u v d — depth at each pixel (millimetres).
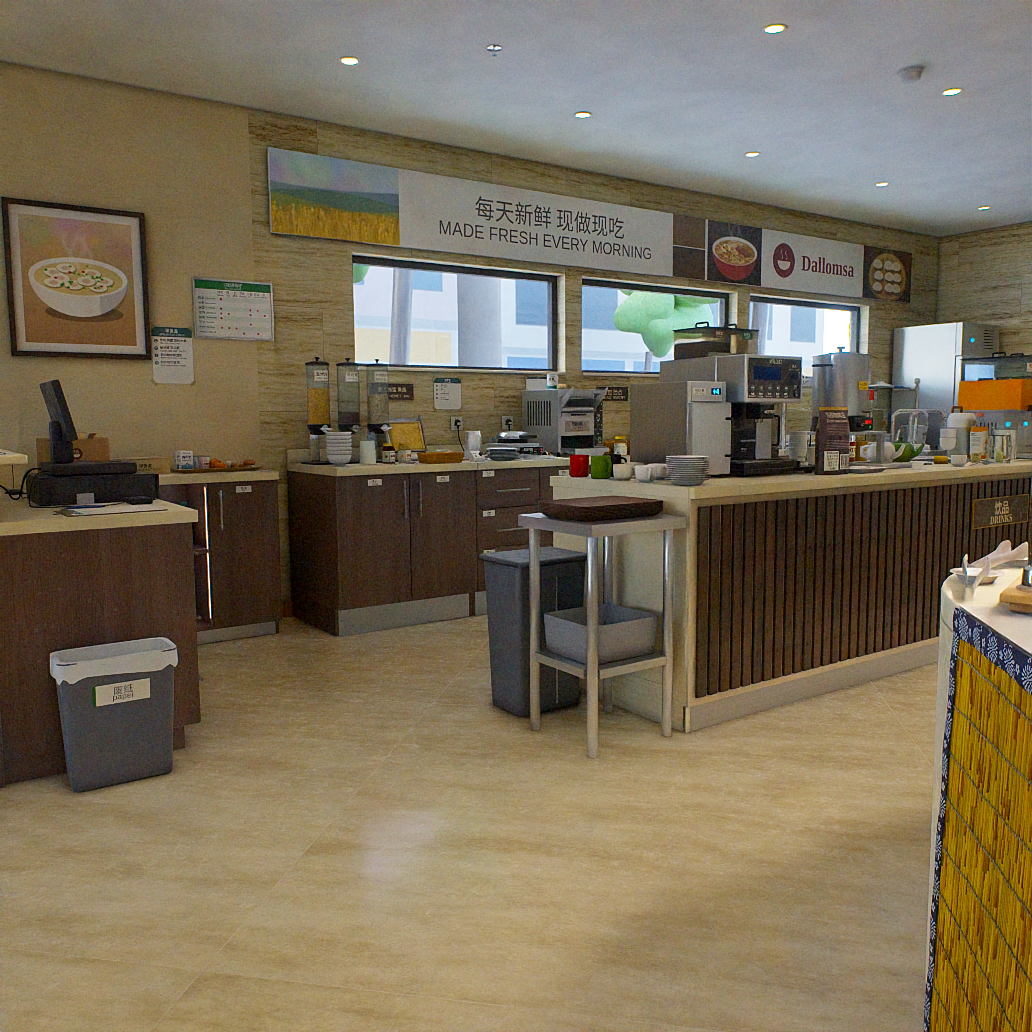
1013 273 8166
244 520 4663
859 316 8257
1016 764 1158
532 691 3301
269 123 5000
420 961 1912
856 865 2302
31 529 2845
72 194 4480
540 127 5309
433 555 5006
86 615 2957
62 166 4445
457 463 5025
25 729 2882
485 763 3005
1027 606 1369
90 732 2787
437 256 5657
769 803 2675
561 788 2797
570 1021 1718
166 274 4759
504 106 4946
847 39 4104
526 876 2262
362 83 4588
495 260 5900
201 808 2676
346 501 4685
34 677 2885
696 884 2216
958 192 6956
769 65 4400
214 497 4566
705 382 3601
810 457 4132
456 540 5082
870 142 5659
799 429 7770
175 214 4760
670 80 4585
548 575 3421
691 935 1999
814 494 3564
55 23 3866
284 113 5027
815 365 4330
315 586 4968
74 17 3810
